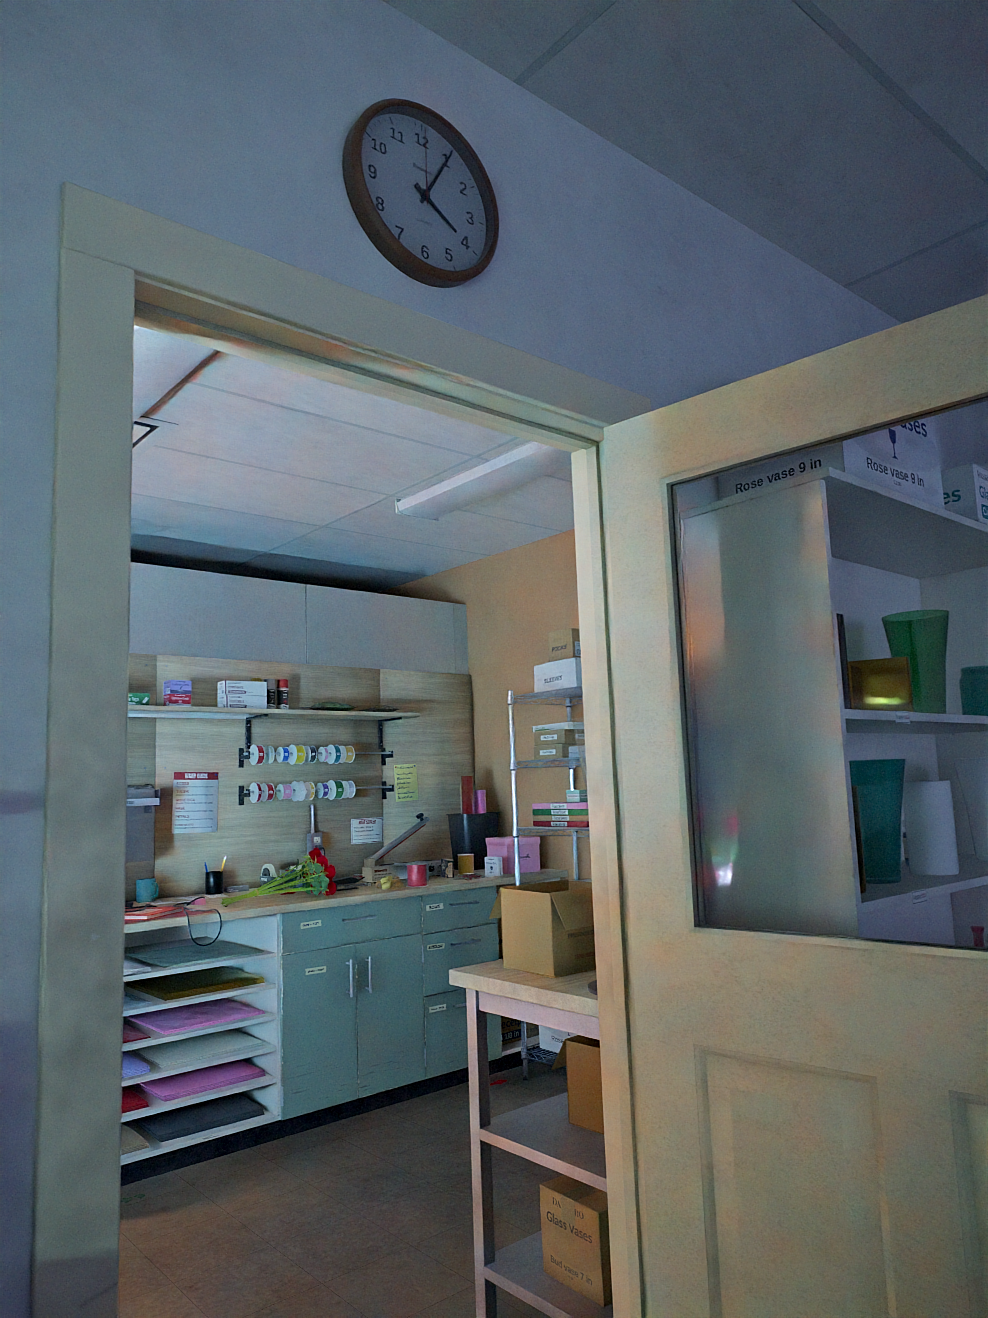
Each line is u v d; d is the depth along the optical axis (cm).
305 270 138.9
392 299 151.2
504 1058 447.0
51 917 105.4
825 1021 142.2
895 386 142.0
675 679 164.7
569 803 430.7
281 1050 367.5
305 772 468.3
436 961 419.9
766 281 229.6
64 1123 103.6
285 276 136.4
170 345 261.0
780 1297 144.2
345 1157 348.0
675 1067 159.0
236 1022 359.5
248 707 432.3
